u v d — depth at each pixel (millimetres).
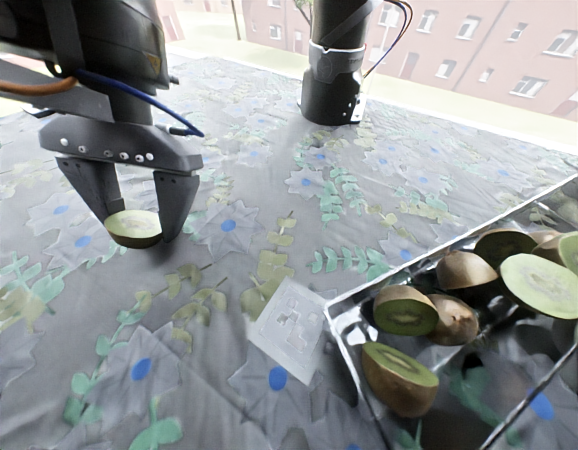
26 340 181
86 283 214
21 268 220
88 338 185
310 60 384
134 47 151
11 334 183
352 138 425
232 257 242
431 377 146
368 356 156
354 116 467
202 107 474
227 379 172
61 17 123
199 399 163
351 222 285
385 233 277
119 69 149
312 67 386
